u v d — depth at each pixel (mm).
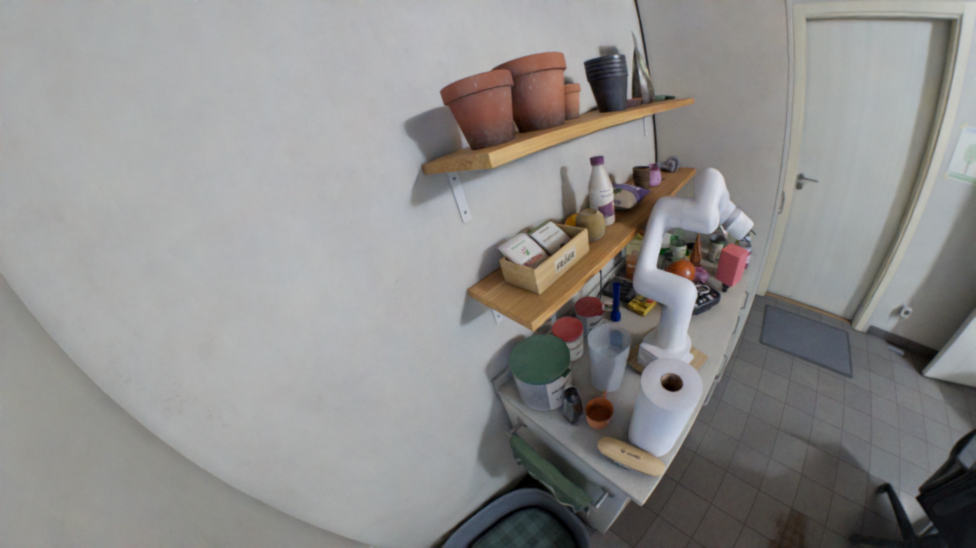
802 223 1220
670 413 402
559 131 394
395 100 422
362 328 525
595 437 610
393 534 793
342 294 481
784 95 522
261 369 416
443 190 541
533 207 707
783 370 1158
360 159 425
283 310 419
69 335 177
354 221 455
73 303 179
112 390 235
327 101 357
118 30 120
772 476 792
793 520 593
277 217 373
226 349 368
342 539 631
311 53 311
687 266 816
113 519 133
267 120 314
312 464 528
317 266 438
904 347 699
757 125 660
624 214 743
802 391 1000
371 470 643
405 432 676
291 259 406
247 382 403
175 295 295
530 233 636
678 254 931
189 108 234
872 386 732
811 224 1165
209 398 359
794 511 618
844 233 975
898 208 609
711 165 901
